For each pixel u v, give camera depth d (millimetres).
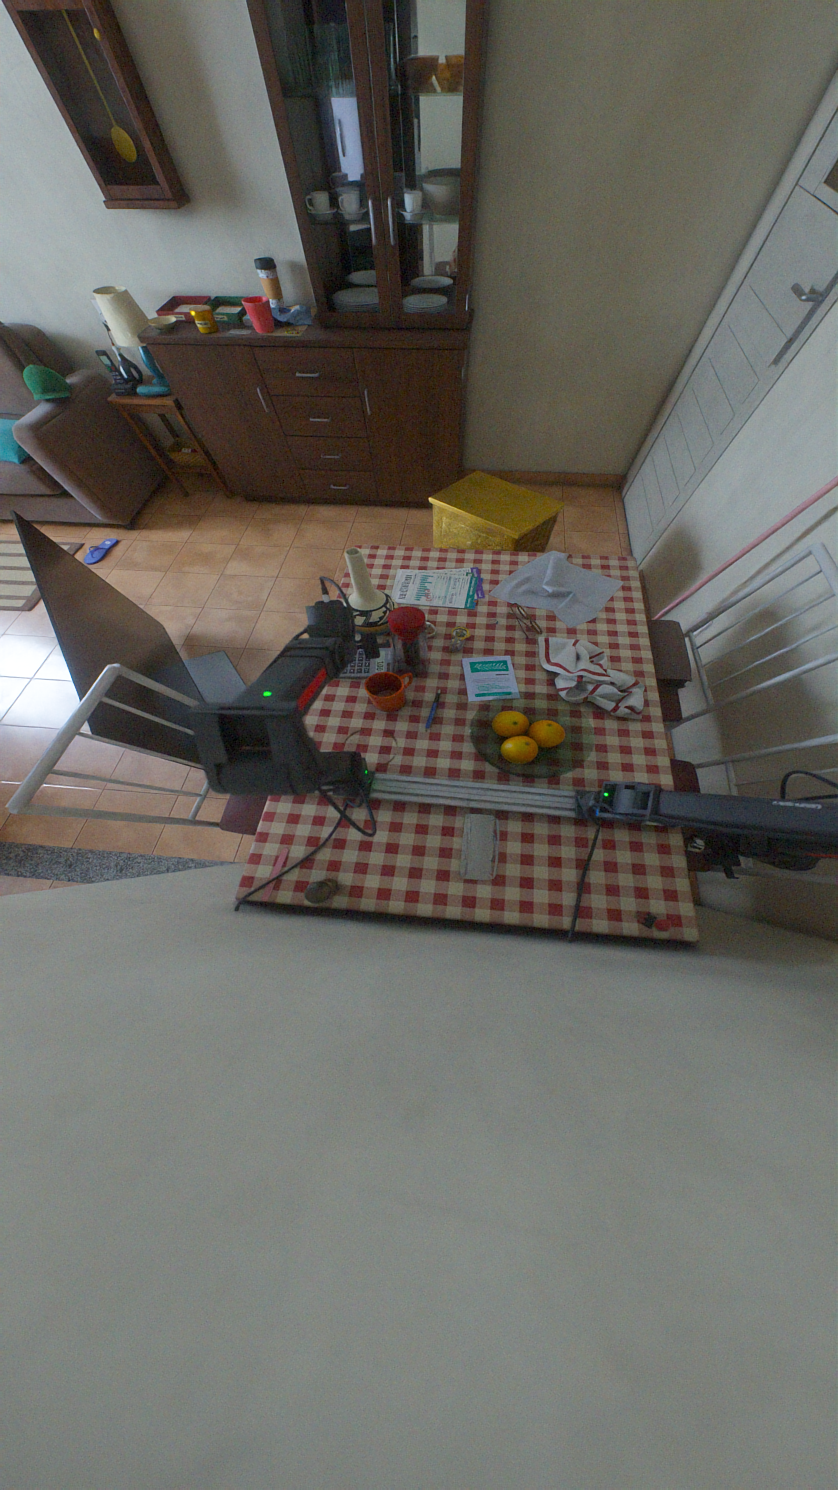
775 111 1157
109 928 493
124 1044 252
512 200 1357
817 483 989
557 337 1712
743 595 964
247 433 1906
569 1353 117
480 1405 104
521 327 1689
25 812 570
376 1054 264
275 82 1048
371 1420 100
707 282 1512
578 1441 99
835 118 1075
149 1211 148
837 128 1064
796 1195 179
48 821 1451
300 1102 213
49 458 1779
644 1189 176
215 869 1134
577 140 1231
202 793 930
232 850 1393
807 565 989
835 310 998
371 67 1016
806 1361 119
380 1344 115
